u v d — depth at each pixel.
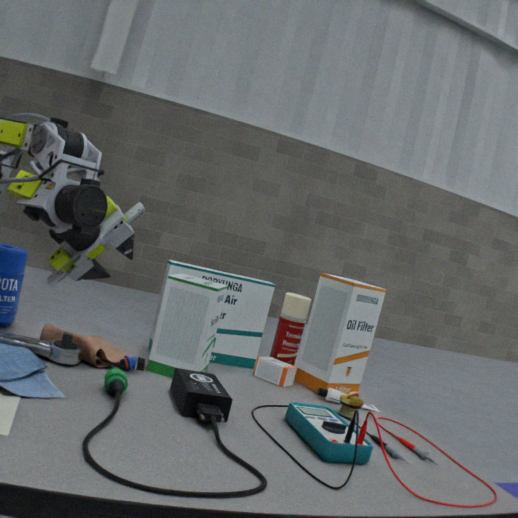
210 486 0.650
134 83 6.782
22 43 6.310
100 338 1.188
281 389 1.196
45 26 6.351
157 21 6.774
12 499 0.519
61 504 0.536
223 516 0.594
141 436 0.749
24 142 0.793
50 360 0.970
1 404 0.711
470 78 8.318
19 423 0.671
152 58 6.840
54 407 0.761
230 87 7.200
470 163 8.462
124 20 6.182
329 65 7.537
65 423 0.717
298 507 0.647
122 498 0.564
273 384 1.223
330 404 1.166
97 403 0.828
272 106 7.393
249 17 7.151
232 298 1.280
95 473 0.603
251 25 7.174
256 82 7.253
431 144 8.205
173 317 1.071
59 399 0.797
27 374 0.824
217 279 1.262
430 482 0.822
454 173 8.399
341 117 7.735
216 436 0.793
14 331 1.084
